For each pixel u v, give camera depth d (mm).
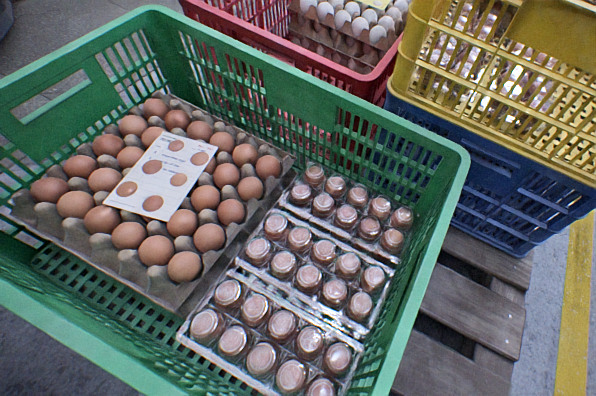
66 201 488
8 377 595
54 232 508
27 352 618
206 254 488
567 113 609
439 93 585
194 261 480
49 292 412
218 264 568
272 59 558
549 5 378
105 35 528
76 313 375
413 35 470
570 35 391
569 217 602
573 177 524
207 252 490
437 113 550
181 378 366
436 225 438
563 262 929
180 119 610
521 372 752
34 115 490
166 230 517
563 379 759
